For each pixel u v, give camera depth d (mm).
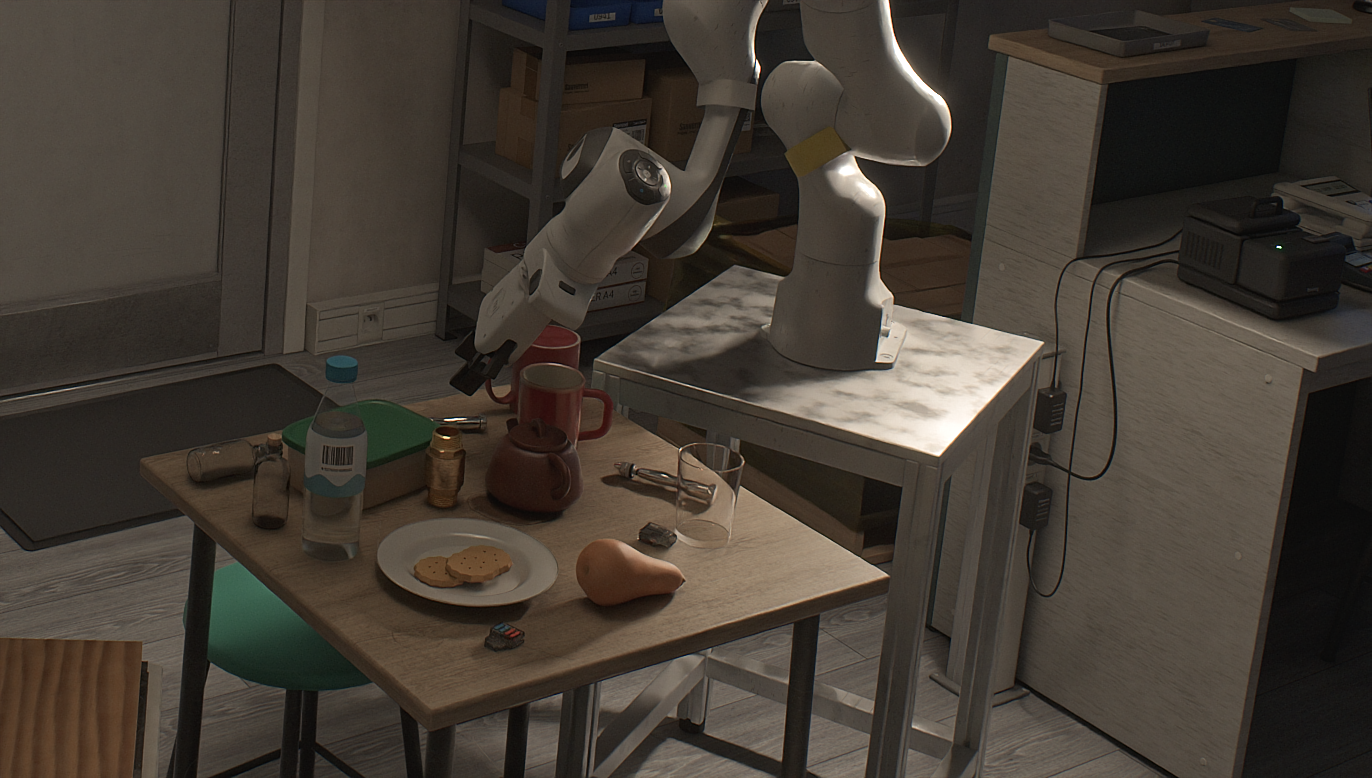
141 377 4560
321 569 2254
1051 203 3437
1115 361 3354
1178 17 3749
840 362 2848
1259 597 3166
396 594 2213
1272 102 3920
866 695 3506
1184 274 3319
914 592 2649
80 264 4438
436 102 4824
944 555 3683
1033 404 3010
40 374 4425
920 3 5038
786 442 2708
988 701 3100
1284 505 3136
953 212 5808
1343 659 3727
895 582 2660
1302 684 3634
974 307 3588
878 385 2807
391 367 4706
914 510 2639
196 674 2516
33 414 4331
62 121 4340
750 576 2302
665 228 2450
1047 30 3578
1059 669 3490
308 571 2248
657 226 2452
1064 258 3423
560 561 2307
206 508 2372
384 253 4841
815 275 2848
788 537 2398
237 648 2648
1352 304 3286
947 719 3451
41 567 3736
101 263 4465
